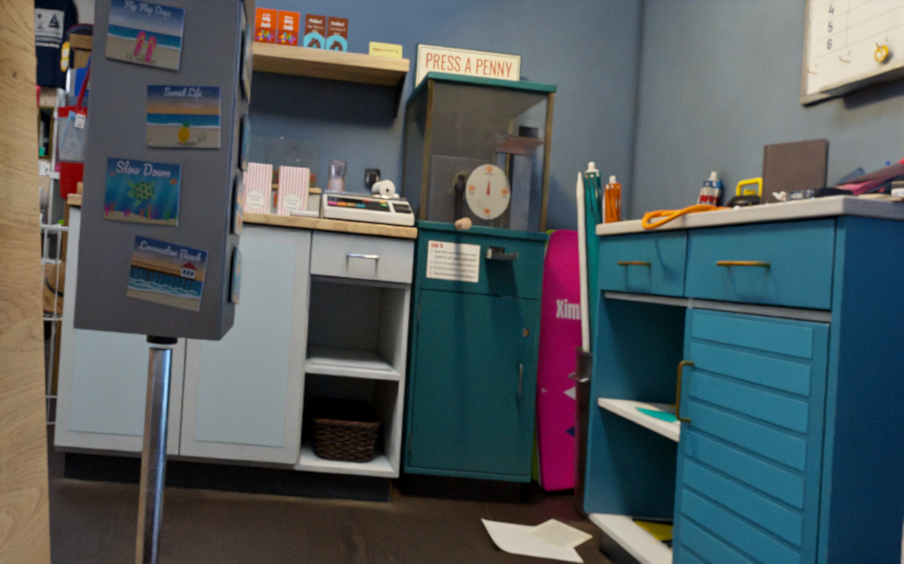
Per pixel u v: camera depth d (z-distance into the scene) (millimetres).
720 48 2142
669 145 2399
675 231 1529
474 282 2165
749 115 1984
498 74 2497
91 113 565
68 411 1983
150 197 562
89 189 565
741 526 1251
